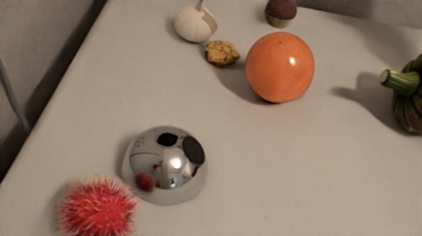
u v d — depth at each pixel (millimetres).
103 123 417
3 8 451
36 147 381
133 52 513
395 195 413
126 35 538
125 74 480
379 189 416
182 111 450
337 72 559
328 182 411
